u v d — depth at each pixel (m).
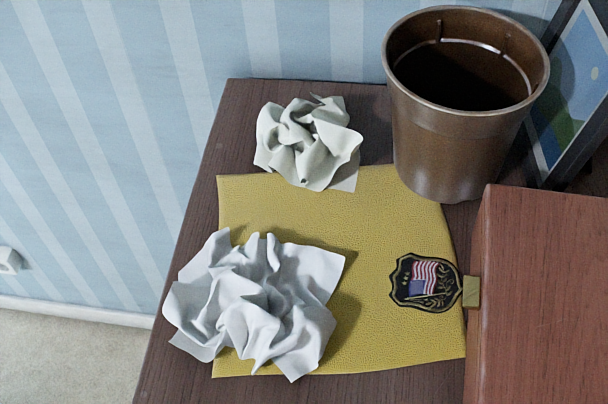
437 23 0.618
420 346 0.556
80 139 0.966
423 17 0.609
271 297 0.571
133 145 0.962
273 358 0.555
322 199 0.664
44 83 0.869
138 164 1.001
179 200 1.070
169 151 0.963
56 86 0.871
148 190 1.058
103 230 1.190
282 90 0.772
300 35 0.748
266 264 0.615
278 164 0.670
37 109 0.918
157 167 1.001
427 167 0.610
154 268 1.289
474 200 0.655
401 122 0.593
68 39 0.793
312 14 0.719
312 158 0.658
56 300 1.512
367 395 0.532
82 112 0.912
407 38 0.616
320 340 0.534
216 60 0.797
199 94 0.852
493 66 0.635
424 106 0.527
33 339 1.529
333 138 0.664
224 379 0.547
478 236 0.571
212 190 0.680
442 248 0.619
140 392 0.541
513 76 0.616
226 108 0.757
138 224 1.153
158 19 0.751
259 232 0.642
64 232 1.219
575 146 0.569
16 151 1.015
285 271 0.608
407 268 0.606
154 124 0.915
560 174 0.592
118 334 1.532
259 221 0.650
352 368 0.547
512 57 0.611
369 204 0.657
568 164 0.579
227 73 0.814
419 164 0.615
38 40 0.800
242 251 0.611
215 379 0.547
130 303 1.454
